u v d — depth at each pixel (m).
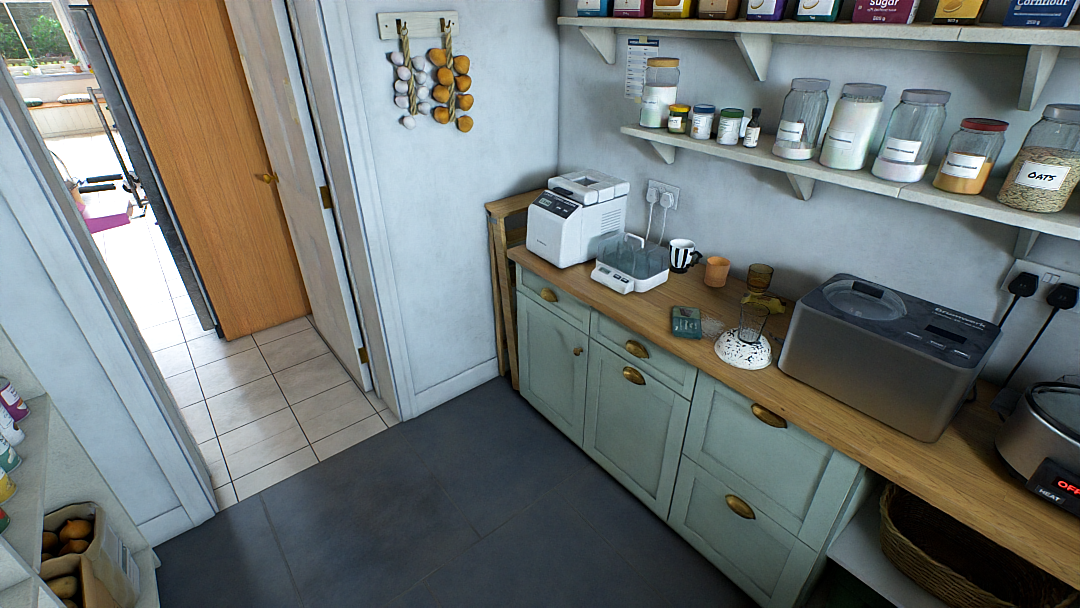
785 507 1.413
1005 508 1.007
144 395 1.679
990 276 1.266
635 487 1.955
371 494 2.104
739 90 1.616
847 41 1.325
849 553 1.368
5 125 1.236
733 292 1.756
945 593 1.226
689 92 1.758
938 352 1.084
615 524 1.976
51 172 1.462
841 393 1.252
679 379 1.578
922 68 1.238
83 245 1.488
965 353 1.075
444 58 1.782
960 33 0.965
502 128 2.161
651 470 1.850
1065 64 1.052
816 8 1.203
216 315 2.999
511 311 2.411
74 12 2.148
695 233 1.934
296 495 2.103
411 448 2.321
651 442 1.796
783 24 1.204
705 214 1.870
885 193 1.152
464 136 2.061
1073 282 1.145
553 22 2.110
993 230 1.232
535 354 2.248
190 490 1.913
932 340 1.122
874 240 1.449
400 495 2.099
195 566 1.841
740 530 1.585
